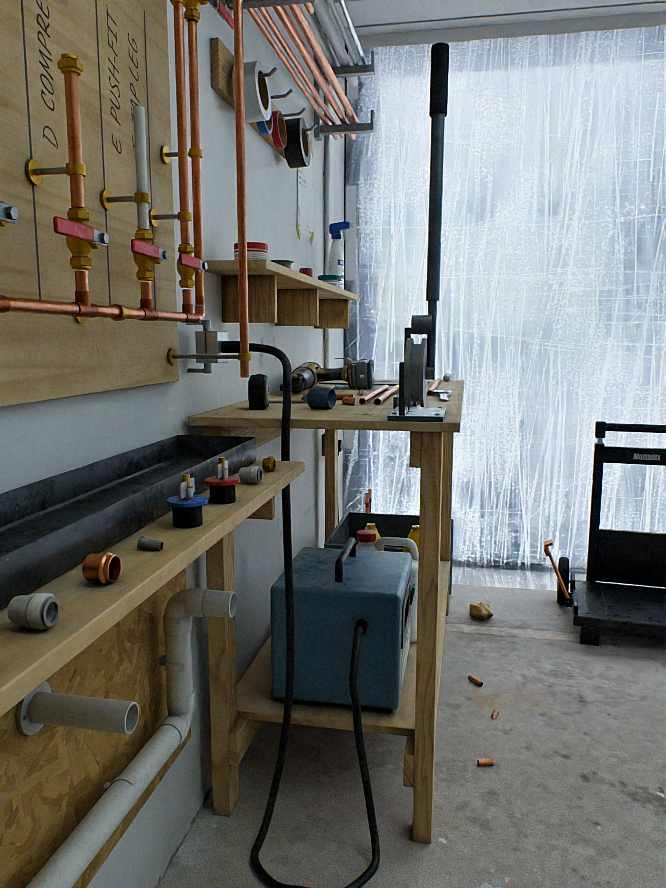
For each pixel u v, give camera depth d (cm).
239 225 115.2
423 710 134.3
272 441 194.4
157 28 112.7
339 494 301.8
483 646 227.8
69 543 64.8
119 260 103.0
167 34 116.4
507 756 167.7
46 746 88.4
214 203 145.1
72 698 83.7
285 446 127.7
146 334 112.4
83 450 98.2
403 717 146.4
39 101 82.8
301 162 187.9
